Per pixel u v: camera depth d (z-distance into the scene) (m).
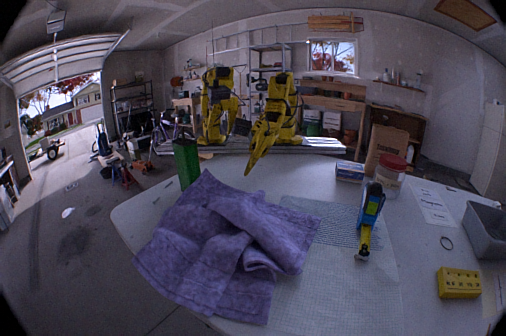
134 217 0.309
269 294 0.177
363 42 2.098
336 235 0.278
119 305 0.592
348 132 2.638
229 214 0.278
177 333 0.550
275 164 0.556
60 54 1.296
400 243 0.235
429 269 0.165
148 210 0.335
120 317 0.525
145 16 1.940
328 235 0.280
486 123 1.078
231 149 0.649
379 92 2.316
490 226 0.153
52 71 1.570
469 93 1.242
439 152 1.993
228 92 0.345
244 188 0.427
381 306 0.144
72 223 1.078
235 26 3.076
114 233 1.115
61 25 0.609
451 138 1.770
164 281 0.188
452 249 0.176
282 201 0.377
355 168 0.444
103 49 2.260
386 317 0.127
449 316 0.072
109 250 0.945
